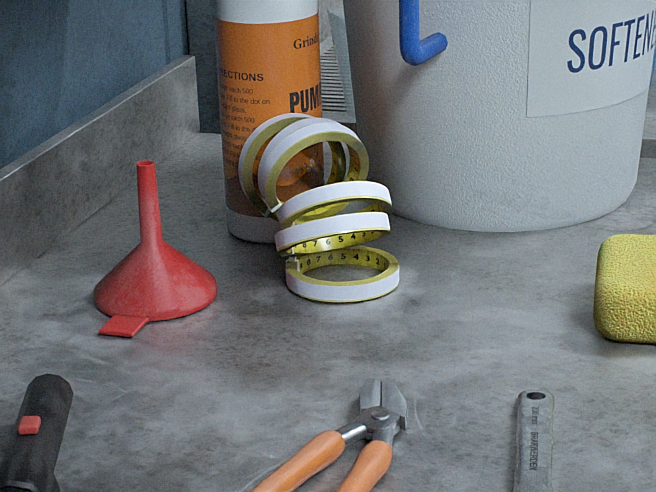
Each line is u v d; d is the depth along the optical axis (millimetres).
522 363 933
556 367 926
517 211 1147
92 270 1110
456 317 1005
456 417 867
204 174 1324
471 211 1152
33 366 953
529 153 1126
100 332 992
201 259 1124
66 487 805
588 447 828
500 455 822
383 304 1030
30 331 1006
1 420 883
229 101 1119
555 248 1122
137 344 980
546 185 1139
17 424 815
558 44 1089
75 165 1190
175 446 845
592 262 1092
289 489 780
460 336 975
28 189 1115
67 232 1185
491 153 1127
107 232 1188
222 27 1100
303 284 1039
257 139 1096
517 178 1134
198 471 817
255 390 910
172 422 873
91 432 864
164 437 856
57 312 1036
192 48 1490
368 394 872
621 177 1181
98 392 914
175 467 822
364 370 931
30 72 1176
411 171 1164
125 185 1289
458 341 968
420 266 1096
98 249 1152
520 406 861
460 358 943
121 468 823
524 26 1080
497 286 1055
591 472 801
